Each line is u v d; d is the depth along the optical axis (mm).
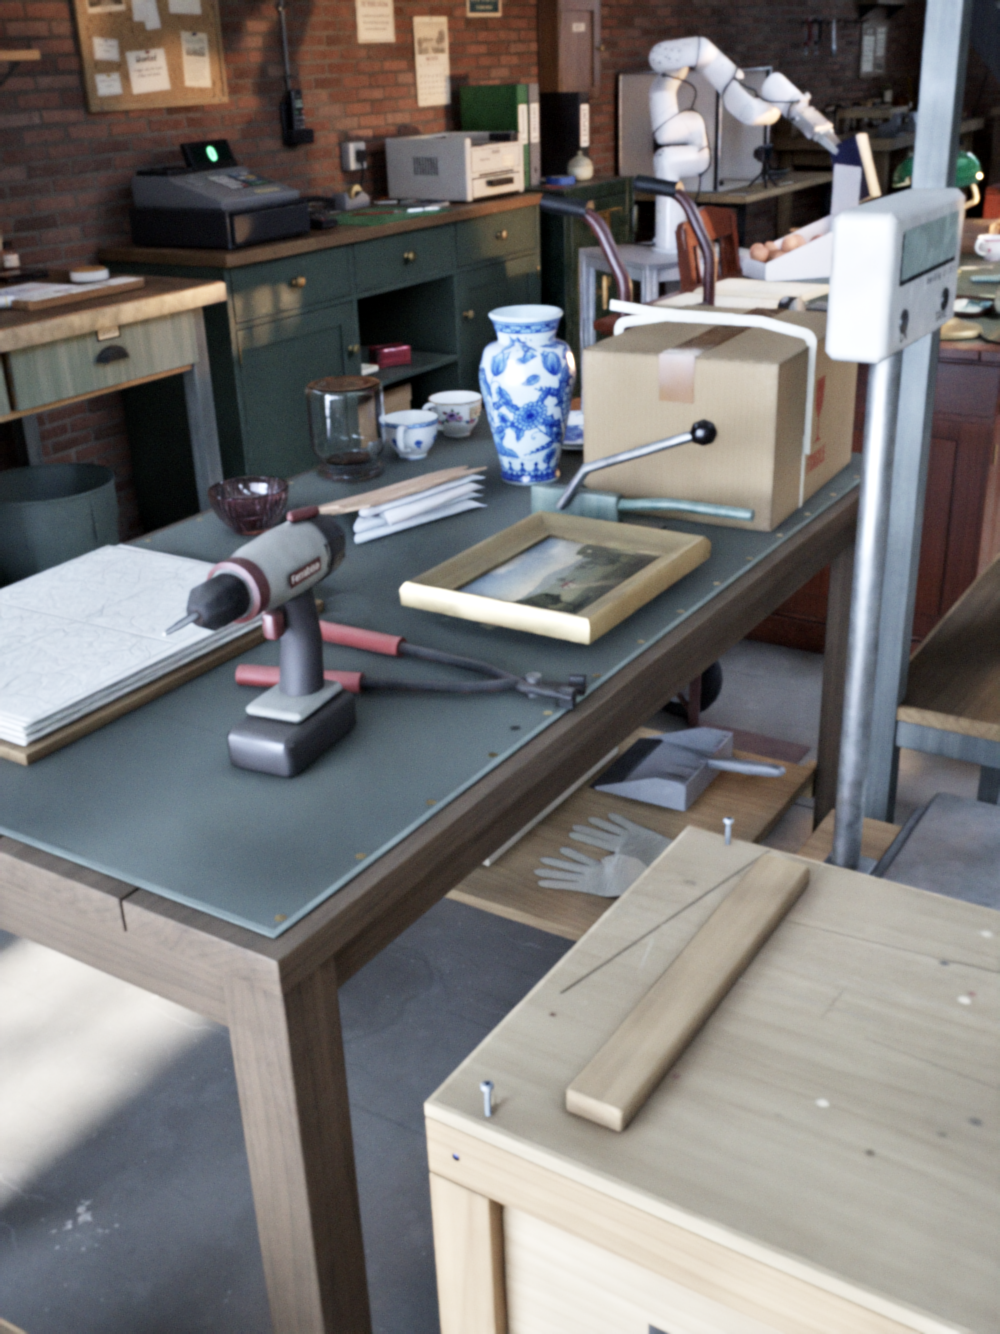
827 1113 914
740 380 1719
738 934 1066
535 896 1957
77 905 1090
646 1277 906
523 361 1913
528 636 1492
